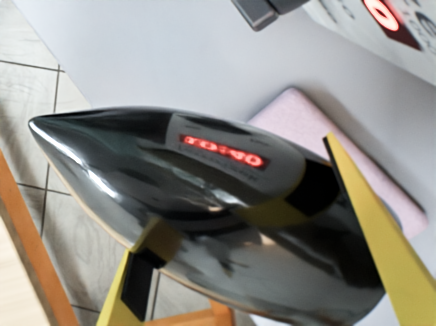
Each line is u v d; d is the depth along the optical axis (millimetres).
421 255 319
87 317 1403
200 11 315
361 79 303
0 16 1259
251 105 321
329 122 300
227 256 152
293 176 153
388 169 311
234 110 324
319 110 302
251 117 323
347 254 150
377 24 149
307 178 154
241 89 320
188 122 162
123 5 325
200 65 323
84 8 332
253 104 321
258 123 308
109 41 333
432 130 301
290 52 308
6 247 403
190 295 1314
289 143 164
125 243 169
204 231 151
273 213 149
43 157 1322
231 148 156
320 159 163
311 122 300
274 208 149
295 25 304
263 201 149
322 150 302
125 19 327
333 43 302
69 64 343
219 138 158
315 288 152
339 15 196
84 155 162
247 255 151
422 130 302
